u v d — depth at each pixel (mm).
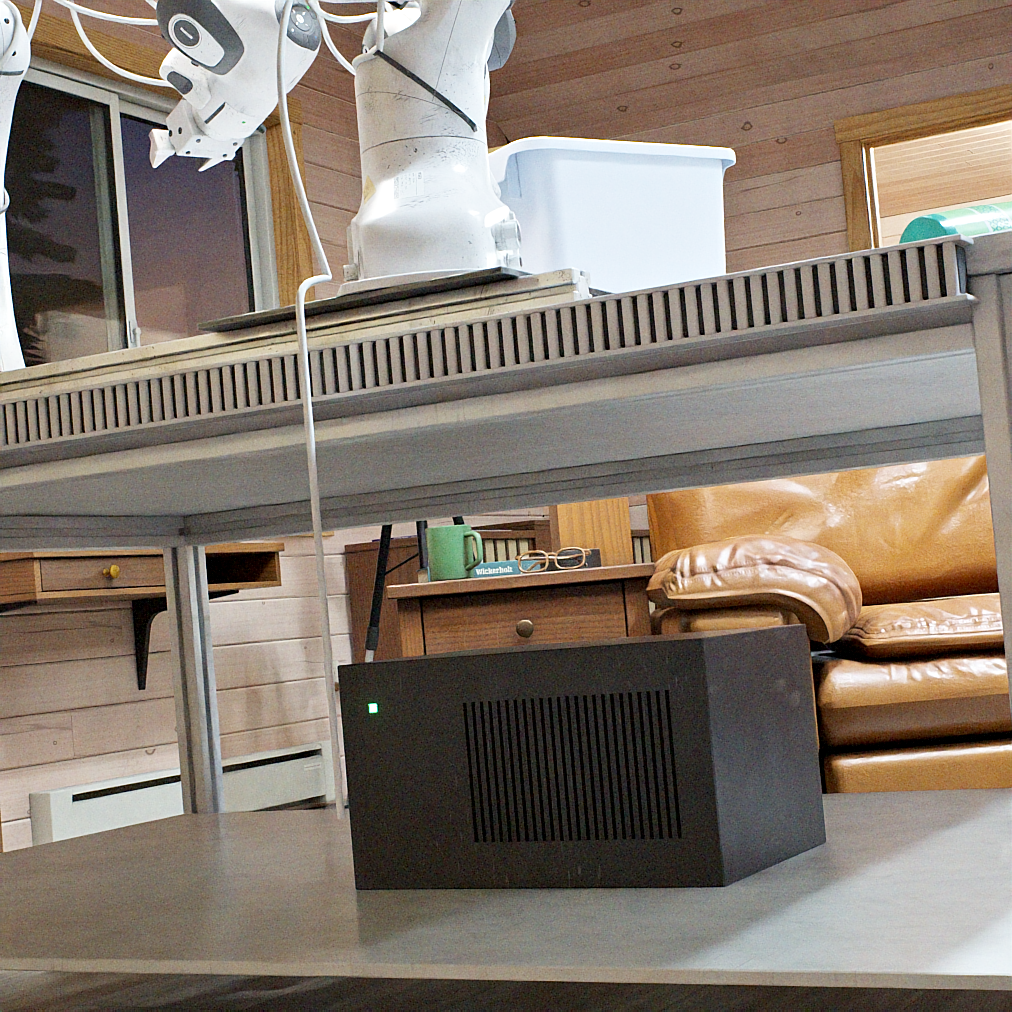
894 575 3306
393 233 1517
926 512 3328
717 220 2408
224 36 2127
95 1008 2742
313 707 5525
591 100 6717
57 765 4564
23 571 3988
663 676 1857
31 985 2977
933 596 3337
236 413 1539
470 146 1609
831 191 6403
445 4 1604
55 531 2840
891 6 6100
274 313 1544
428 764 1987
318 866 2258
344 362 1490
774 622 2801
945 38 6182
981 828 2085
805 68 6405
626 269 2332
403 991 2669
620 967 1475
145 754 4851
